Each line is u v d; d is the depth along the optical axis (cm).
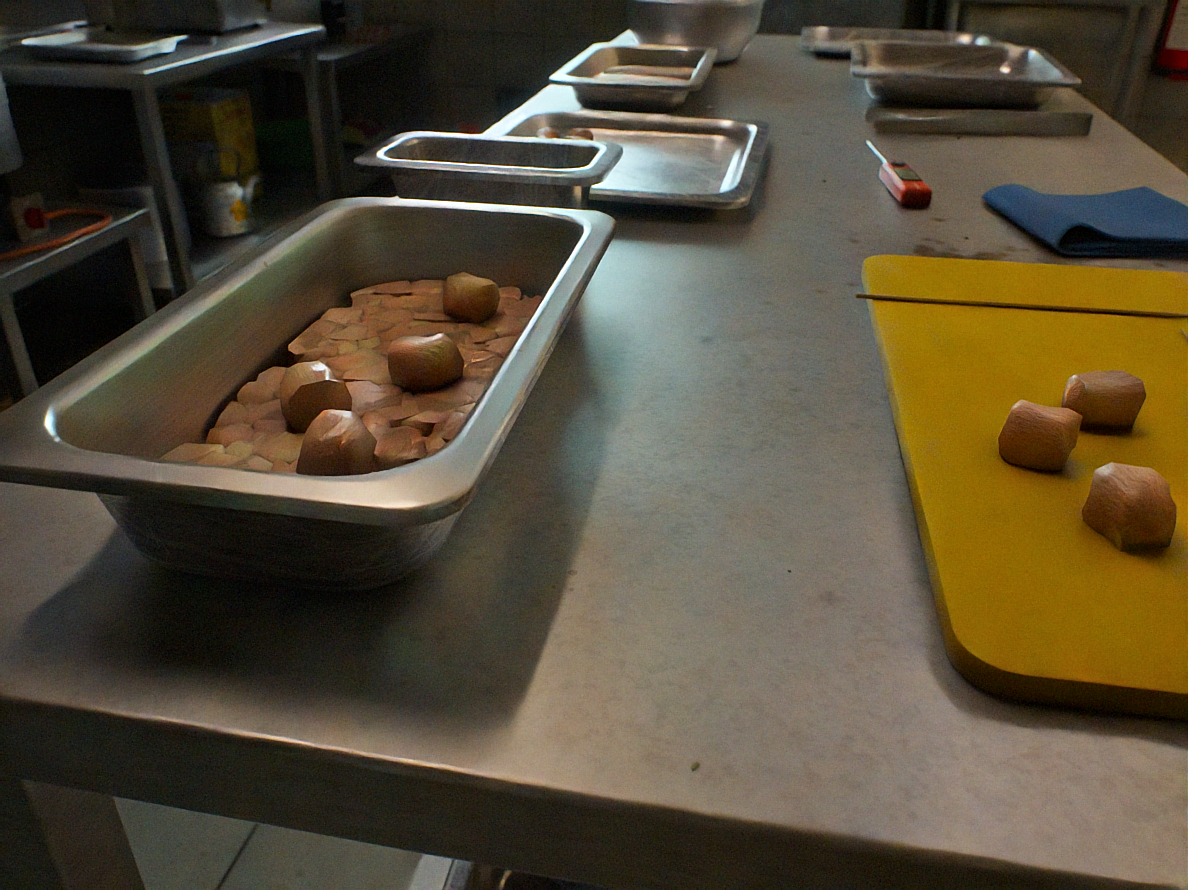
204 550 34.1
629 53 137.1
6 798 38.1
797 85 132.7
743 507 40.9
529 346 39.4
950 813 27.3
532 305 54.2
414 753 29.0
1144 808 27.5
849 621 34.5
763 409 48.7
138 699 30.9
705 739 29.6
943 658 32.9
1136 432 44.5
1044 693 30.8
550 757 29.0
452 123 399.0
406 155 71.9
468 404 43.8
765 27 285.3
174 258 241.5
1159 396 47.7
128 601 35.1
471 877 86.9
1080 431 44.5
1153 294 60.1
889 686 31.7
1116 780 28.4
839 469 43.7
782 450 45.1
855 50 135.0
